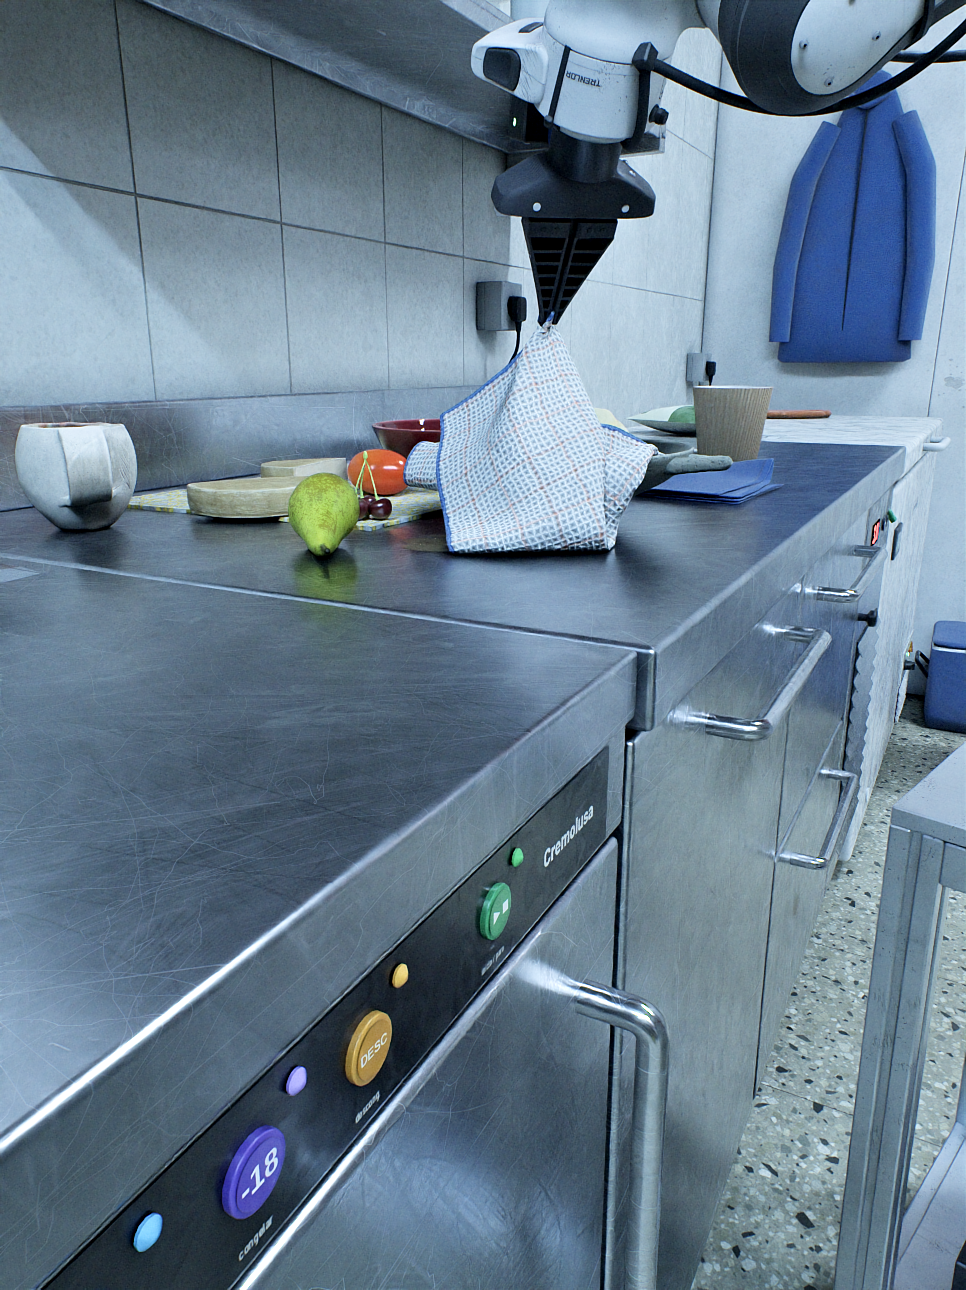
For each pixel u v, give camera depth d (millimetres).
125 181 1062
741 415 1241
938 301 2742
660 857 615
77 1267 214
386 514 869
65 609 582
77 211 1014
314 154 1328
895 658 2322
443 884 339
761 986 1082
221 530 848
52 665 476
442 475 808
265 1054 259
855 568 1345
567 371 794
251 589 635
